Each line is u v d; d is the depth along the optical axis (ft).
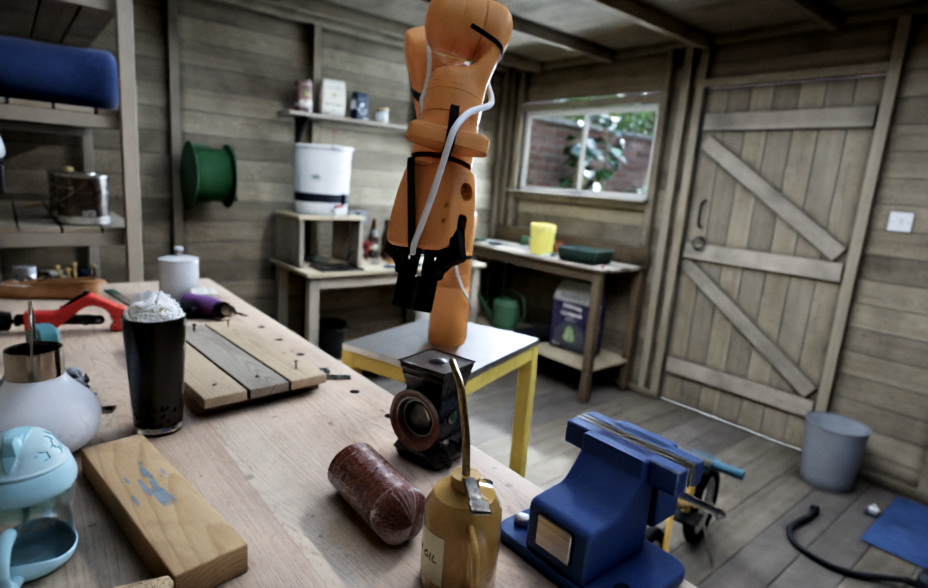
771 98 9.564
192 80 9.747
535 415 10.301
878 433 8.695
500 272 15.117
